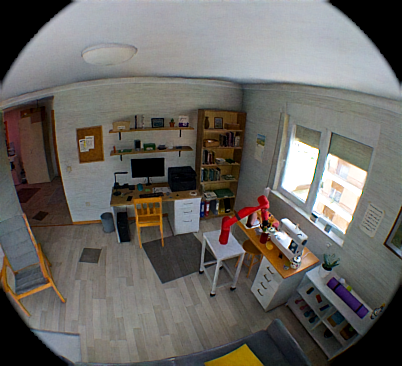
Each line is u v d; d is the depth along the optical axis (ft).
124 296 6.812
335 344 4.168
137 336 5.219
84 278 7.197
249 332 5.643
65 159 9.043
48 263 7.031
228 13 1.658
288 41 2.243
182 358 3.718
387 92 2.664
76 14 1.236
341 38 1.454
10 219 5.227
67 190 9.736
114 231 10.663
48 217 10.798
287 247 6.344
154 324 5.827
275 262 6.051
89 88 8.053
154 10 1.588
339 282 4.789
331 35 1.500
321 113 6.016
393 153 3.498
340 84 4.096
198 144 10.866
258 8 1.402
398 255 3.192
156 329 5.635
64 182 9.495
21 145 13.076
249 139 10.934
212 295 7.251
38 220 10.262
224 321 6.158
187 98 10.037
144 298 6.895
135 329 5.483
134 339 5.076
